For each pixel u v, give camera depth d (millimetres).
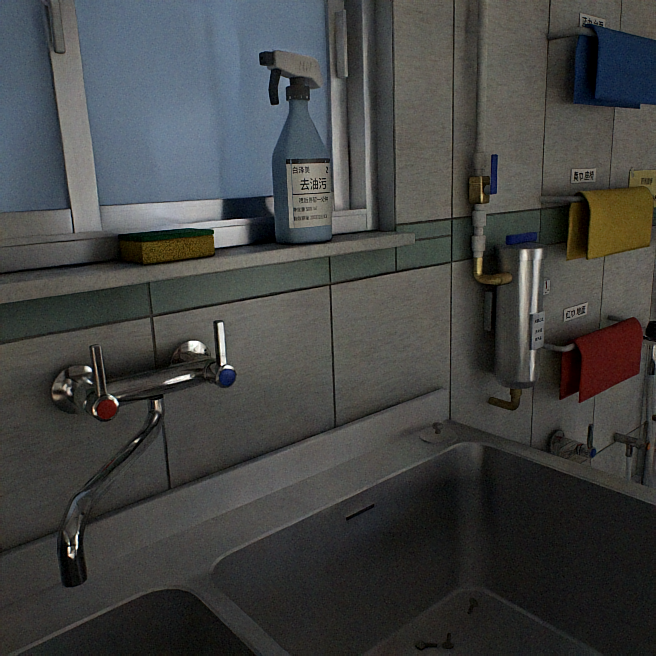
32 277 670
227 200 922
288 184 866
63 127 727
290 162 859
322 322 977
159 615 738
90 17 767
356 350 1036
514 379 1210
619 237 1374
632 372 1531
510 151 1226
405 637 1025
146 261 733
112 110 801
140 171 838
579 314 1506
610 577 941
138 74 816
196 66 866
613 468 1783
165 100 845
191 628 737
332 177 1048
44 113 719
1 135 694
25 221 717
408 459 1035
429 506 1055
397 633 1033
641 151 1586
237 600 815
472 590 1134
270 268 897
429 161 1079
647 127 1587
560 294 1437
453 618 1065
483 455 1090
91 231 767
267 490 934
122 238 763
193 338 833
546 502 1009
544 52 1247
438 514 1074
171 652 749
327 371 1001
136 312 775
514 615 1066
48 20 699
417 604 1065
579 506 965
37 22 700
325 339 987
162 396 752
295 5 954
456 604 1099
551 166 1329
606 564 943
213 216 911
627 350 1493
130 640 721
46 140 725
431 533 1067
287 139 862
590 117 1400
